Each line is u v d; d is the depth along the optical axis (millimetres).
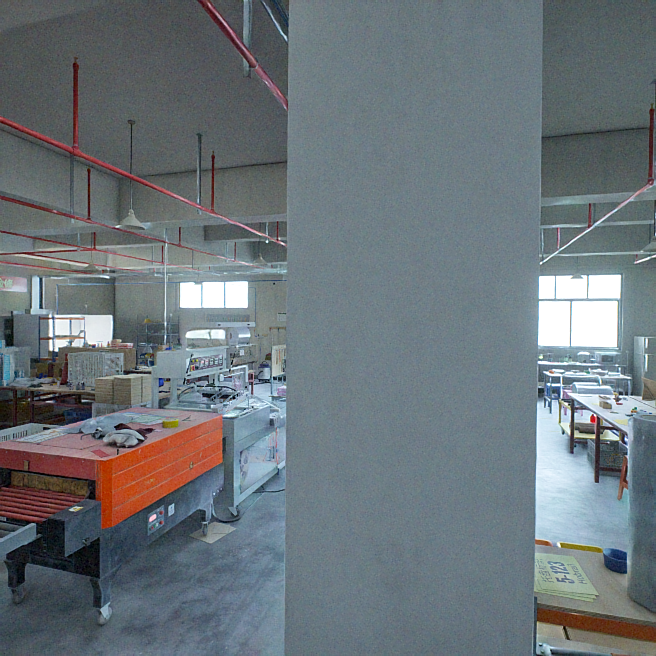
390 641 912
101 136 5272
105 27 3292
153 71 3879
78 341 12658
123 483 2552
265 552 3396
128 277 14540
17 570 2712
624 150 4957
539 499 4454
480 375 857
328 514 946
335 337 937
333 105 933
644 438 1192
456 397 870
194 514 4048
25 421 6789
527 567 838
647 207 6986
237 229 8972
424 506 890
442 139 872
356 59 918
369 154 913
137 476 2664
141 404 5603
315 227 947
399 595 906
